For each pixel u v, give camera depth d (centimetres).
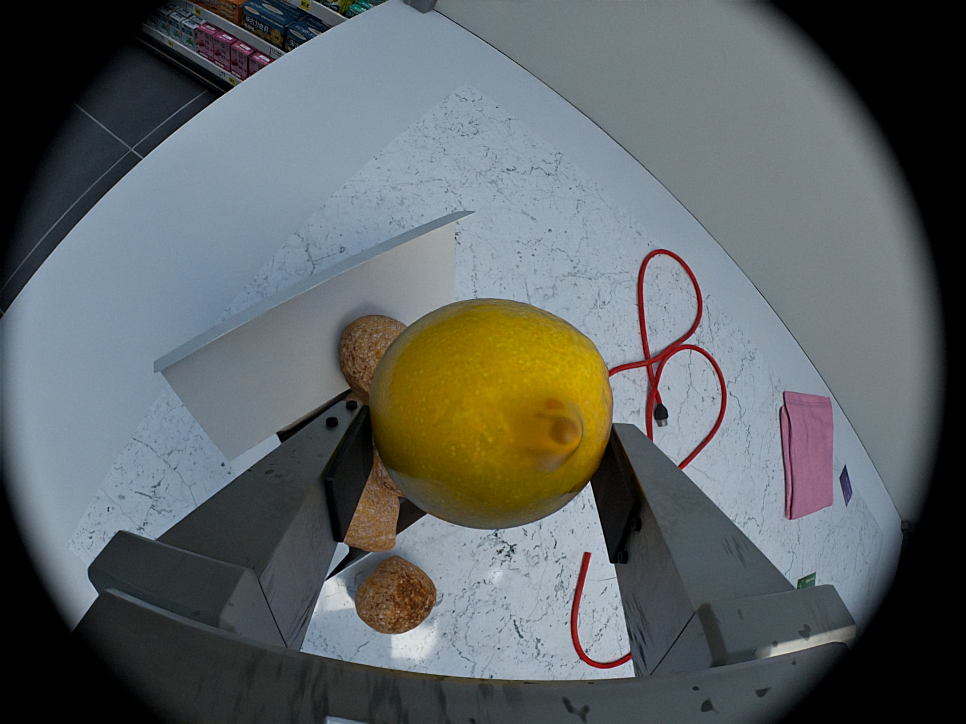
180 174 36.9
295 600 7.1
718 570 6.3
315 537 8.3
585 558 44.1
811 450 65.6
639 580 7.9
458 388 8.6
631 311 54.2
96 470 29.2
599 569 45.0
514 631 40.0
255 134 40.8
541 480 8.5
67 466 28.0
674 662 5.5
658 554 7.3
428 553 38.8
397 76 49.2
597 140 60.1
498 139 52.4
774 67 38.2
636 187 60.8
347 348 25.4
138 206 34.7
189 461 32.7
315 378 28.8
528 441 7.9
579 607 43.2
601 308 52.3
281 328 24.3
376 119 46.6
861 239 48.0
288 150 41.9
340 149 44.1
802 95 38.7
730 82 43.6
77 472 28.3
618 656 43.6
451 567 39.3
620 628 44.5
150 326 33.6
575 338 9.4
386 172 45.4
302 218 41.1
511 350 8.7
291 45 79.8
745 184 54.8
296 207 41.0
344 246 42.0
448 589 38.7
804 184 48.4
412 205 45.7
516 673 39.0
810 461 64.9
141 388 32.3
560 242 52.1
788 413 63.7
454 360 8.9
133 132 100.4
